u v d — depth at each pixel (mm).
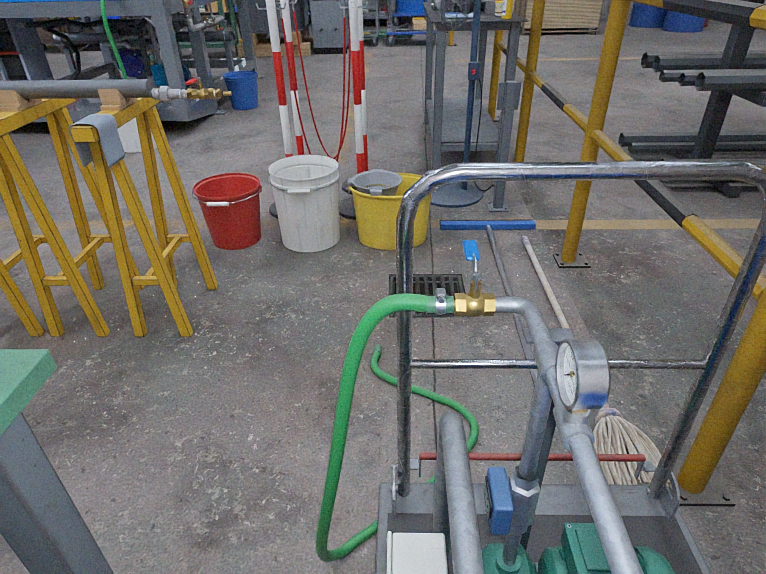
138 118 1689
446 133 3152
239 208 2215
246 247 2343
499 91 2366
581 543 767
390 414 1485
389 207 2174
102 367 1677
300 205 2164
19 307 1750
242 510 1237
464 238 2384
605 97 1797
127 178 1495
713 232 1176
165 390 1583
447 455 544
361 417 1478
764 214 689
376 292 2019
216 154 3448
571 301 1944
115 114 1456
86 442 1419
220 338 1793
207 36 4664
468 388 1568
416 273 2132
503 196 2601
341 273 2143
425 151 3426
